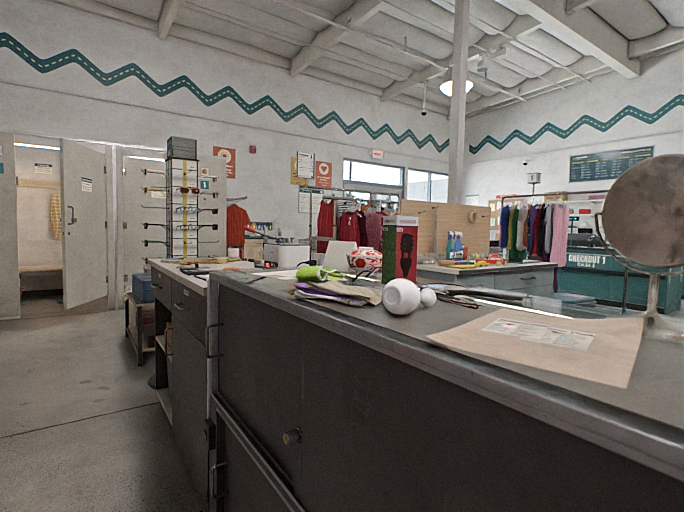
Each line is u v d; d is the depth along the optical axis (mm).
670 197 553
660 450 278
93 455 1811
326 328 652
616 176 7783
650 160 576
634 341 505
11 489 1569
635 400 327
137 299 3079
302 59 7252
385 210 4844
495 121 10004
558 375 381
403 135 9629
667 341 3991
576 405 330
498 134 9940
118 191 4826
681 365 419
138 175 4945
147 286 2966
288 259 1608
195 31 6550
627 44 7007
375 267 1166
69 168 3984
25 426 2054
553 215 4583
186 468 1563
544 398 347
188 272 1518
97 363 3000
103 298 5603
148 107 6273
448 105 10052
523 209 4984
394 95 8783
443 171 10591
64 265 3947
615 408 326
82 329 3948
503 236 5100
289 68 7610
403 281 620
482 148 10339
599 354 449
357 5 5822
